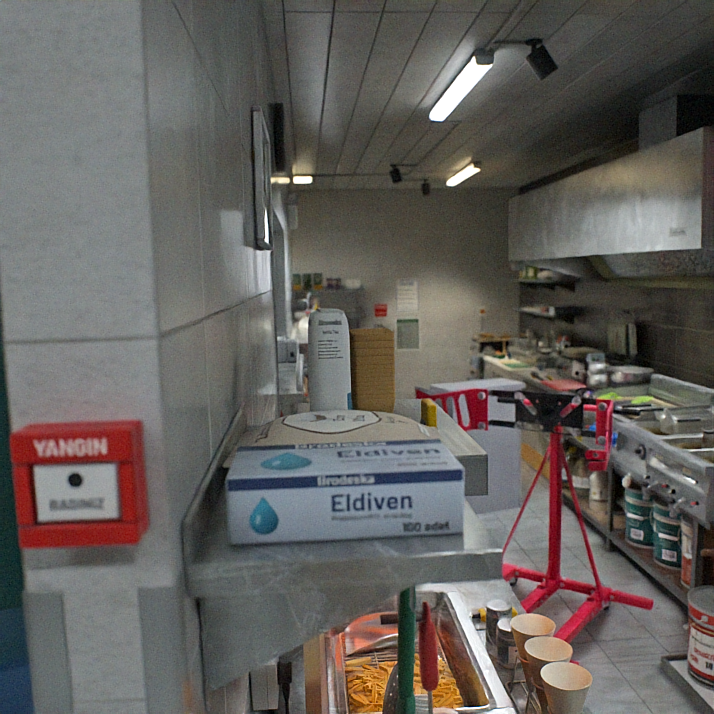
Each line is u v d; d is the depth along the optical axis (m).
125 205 0.529
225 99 1.078
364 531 0.654
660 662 3.265
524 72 3.739
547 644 1.521
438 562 0.620
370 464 0.672
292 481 0.644
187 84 0.713
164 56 0.593
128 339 0.542
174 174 0.627
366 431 0.844
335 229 8.828
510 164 7.010
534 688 1.590
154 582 0.564
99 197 0.527
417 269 8.958
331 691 1.399
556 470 3.815
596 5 2.784
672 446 3.731
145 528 0.541
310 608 0.699
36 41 0.510
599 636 3.526
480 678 1.430
